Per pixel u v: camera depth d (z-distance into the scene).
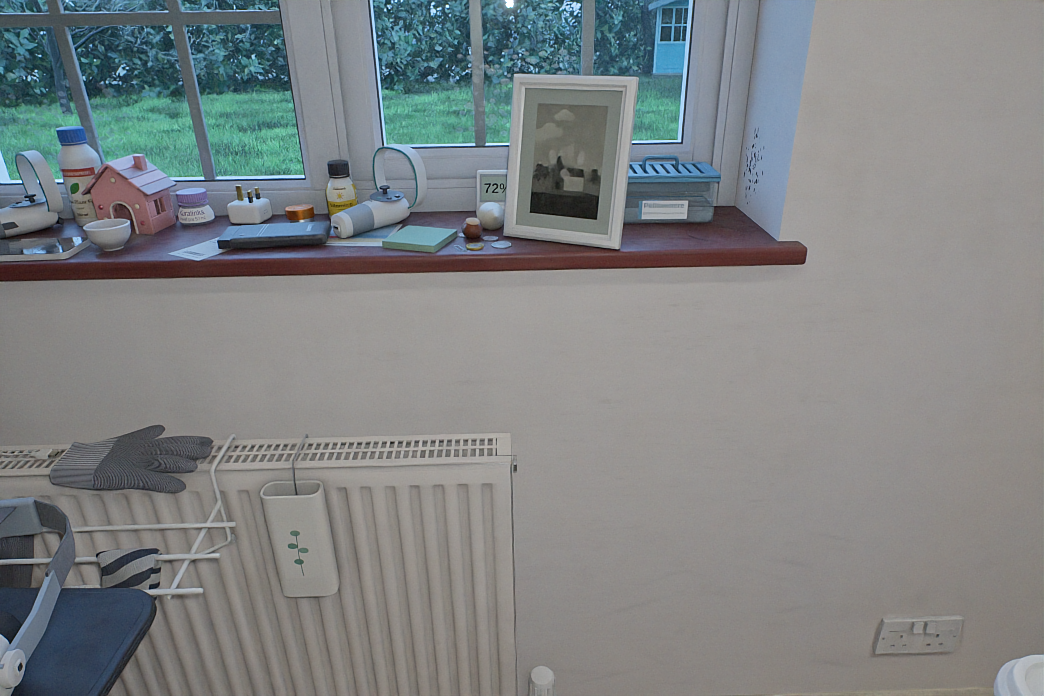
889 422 1.055
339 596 1.035
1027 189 0.902
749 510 1.123
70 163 0.981
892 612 1.234
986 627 1.258
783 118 0.897
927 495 1.120
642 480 1.090
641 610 1.214
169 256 0.894
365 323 0.957
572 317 0.963
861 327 0.983
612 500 1.105
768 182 0.953
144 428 0.985
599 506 1.110
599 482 1.089
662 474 1.086
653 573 1.177
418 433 1.039
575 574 1.172
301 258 0.885
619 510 1.115
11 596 0.726
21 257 0.882
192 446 0.932
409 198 1.073
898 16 0.806
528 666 1.268
